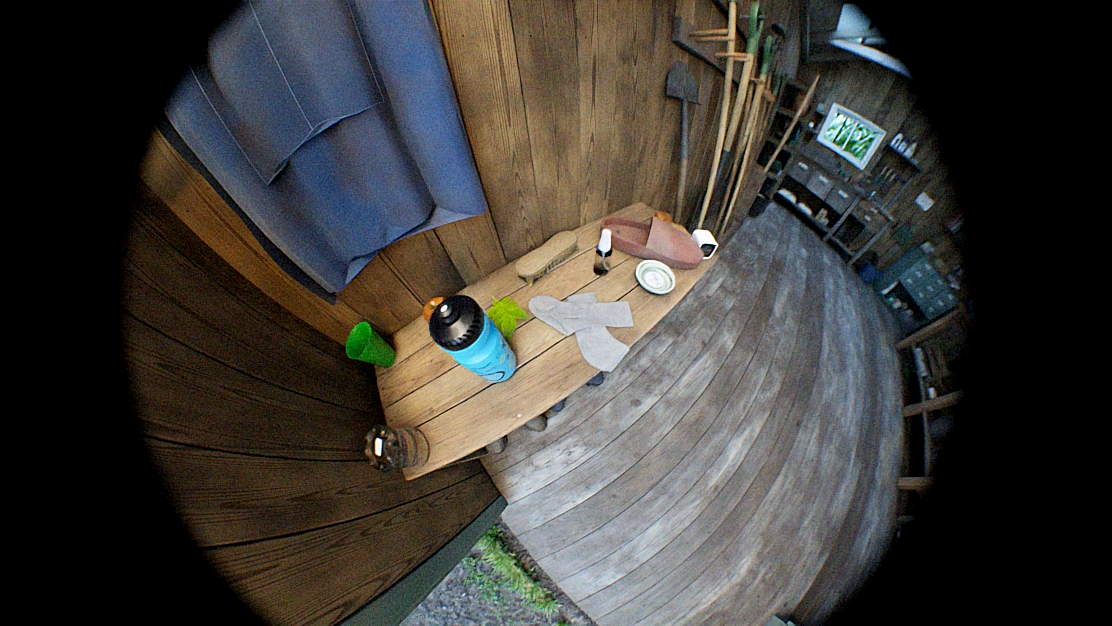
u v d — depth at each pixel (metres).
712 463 0.515
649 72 0.271
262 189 0.075
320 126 0.092
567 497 0.548
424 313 0.378
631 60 0.236
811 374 0.555
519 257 0.529
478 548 0.418
